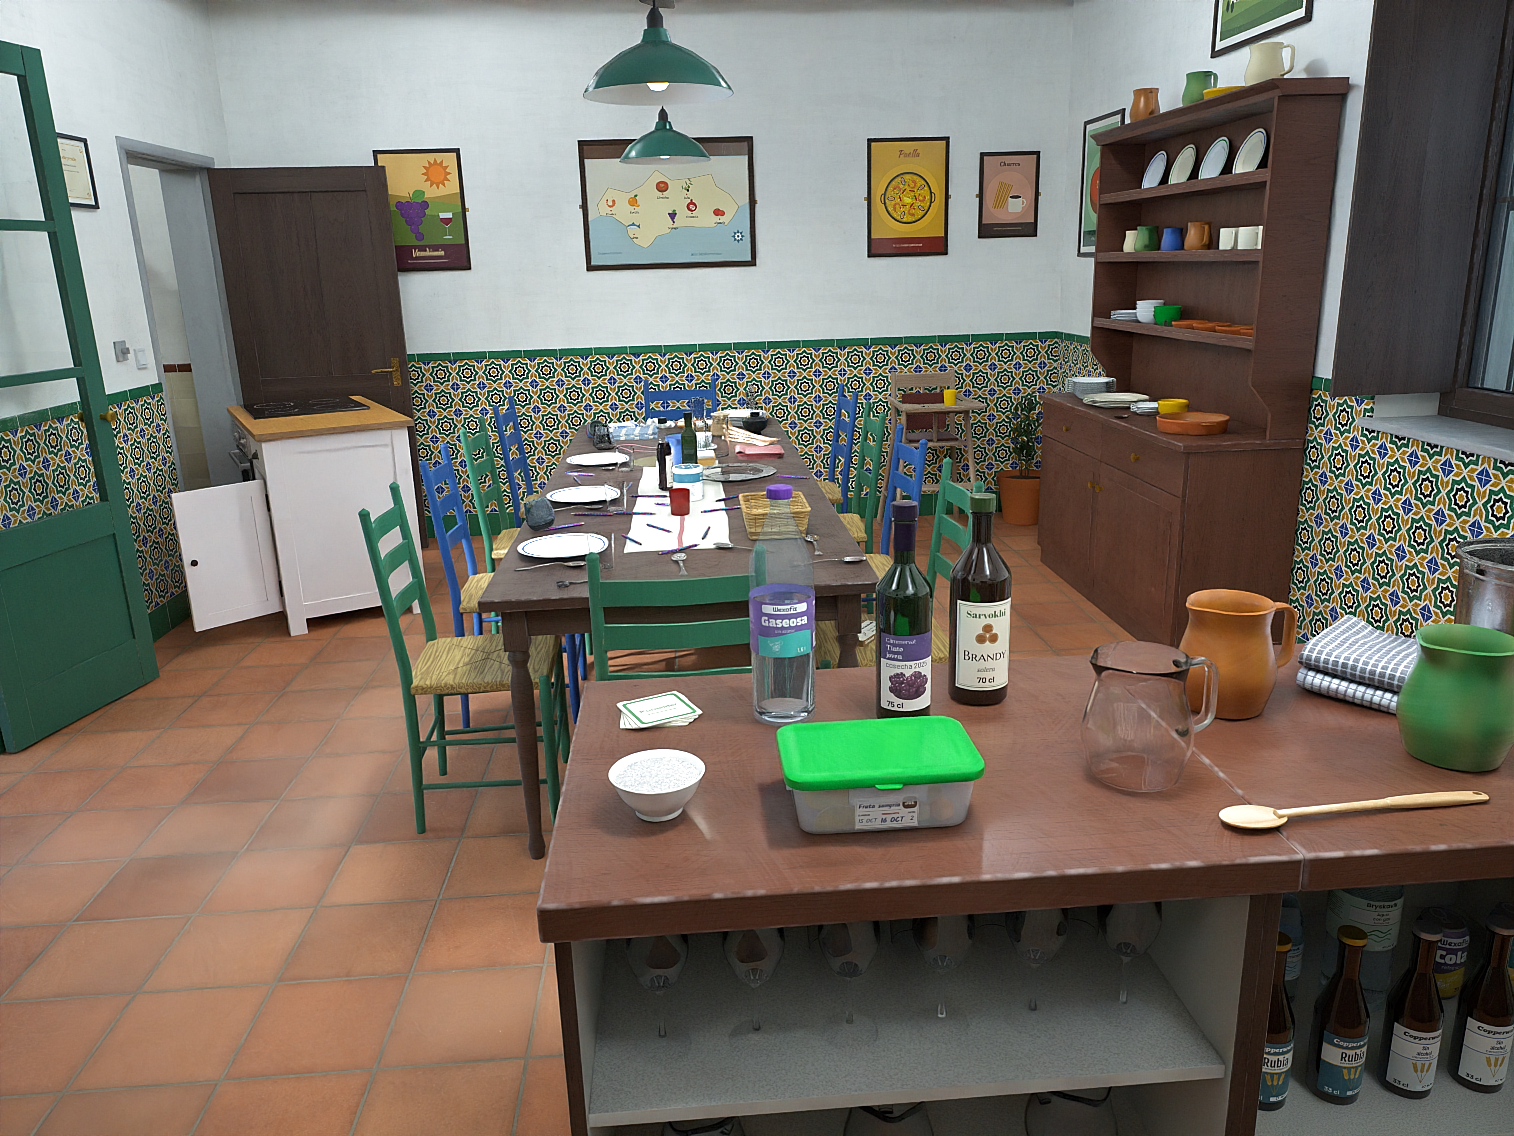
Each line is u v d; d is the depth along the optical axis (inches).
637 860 44.94
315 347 227.46
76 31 170.85
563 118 230.66
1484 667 48.76
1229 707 56.07
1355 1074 51.88
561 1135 77.49
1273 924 45.97
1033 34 232.90
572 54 227.47
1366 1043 51.74
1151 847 44.74
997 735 55.59
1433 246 128.28
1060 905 43.58
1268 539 155.22
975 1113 58.85
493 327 241.10
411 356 240.82
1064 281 245.19
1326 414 147.13
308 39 223.16
